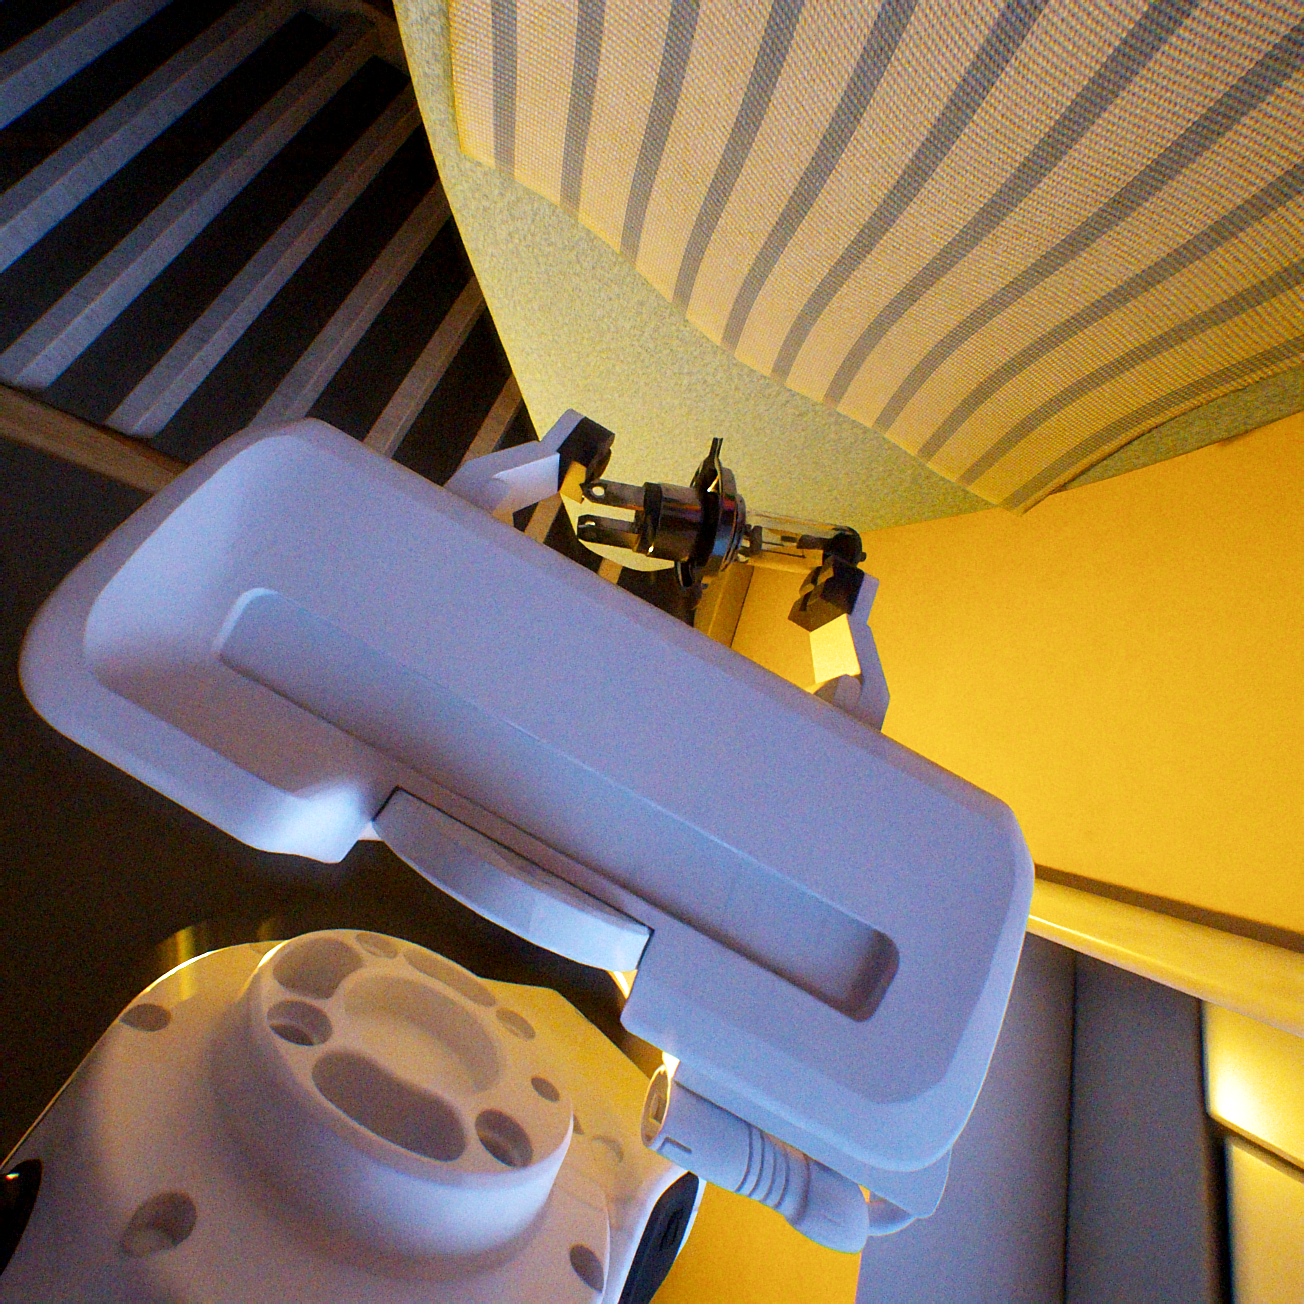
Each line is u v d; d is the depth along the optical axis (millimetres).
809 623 136
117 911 1129
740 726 97
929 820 98
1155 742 225
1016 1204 281
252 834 68
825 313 204
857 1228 83
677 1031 78
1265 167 130
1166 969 171
